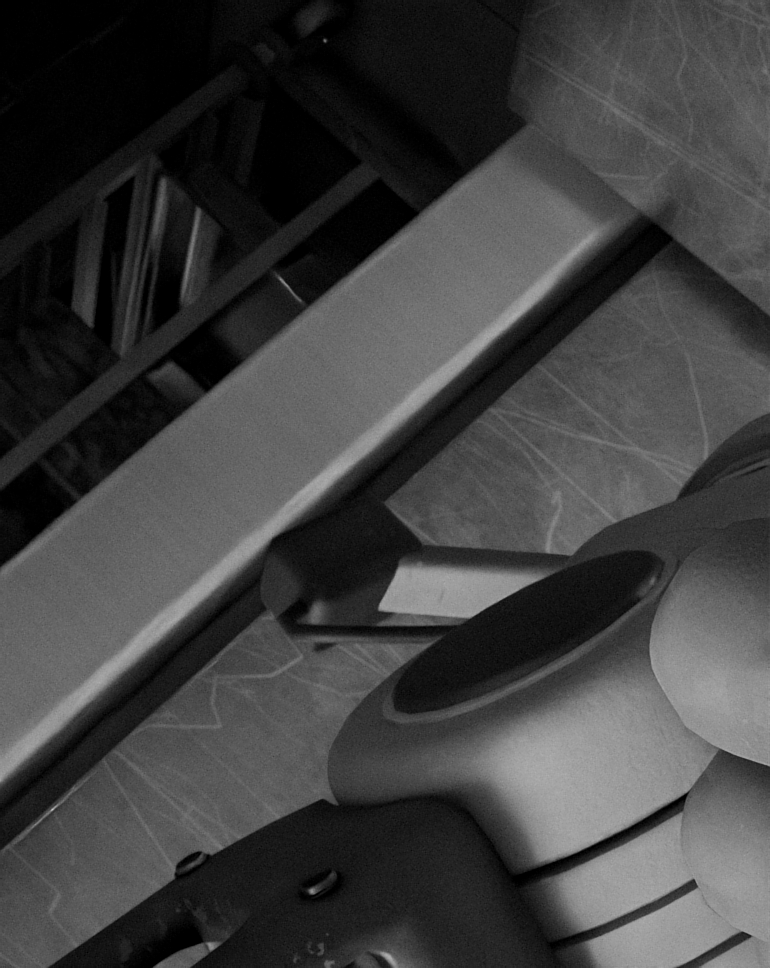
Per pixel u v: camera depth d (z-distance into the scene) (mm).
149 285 2576
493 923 279
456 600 404
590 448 664
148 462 651
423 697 305
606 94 661
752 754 129
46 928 581
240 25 2671
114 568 634
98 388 2195
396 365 674
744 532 130
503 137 2419
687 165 655
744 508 340
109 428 2234
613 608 298
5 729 608
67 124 2476
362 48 2507
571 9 646
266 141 2815
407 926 270
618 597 301
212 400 663
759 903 137
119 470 650
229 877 298
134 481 648
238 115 2486
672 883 285
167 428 658
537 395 671
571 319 709
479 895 278
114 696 628
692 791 142
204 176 2338
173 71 2734
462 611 405
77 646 622
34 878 587
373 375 672
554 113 687
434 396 674
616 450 665
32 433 2164
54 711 612
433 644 331
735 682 126
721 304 693
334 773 310
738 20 595
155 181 2350
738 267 670
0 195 2468
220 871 303
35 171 2493
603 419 669
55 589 629
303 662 624
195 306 2249
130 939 302
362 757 303
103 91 2488
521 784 284
